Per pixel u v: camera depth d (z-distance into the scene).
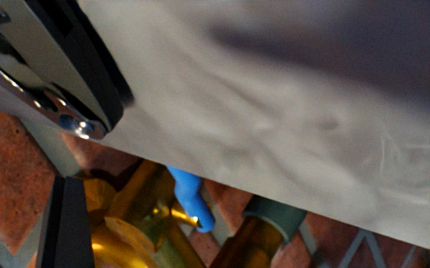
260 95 0.215
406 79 0.181
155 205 0.497
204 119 0.239
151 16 0.214
